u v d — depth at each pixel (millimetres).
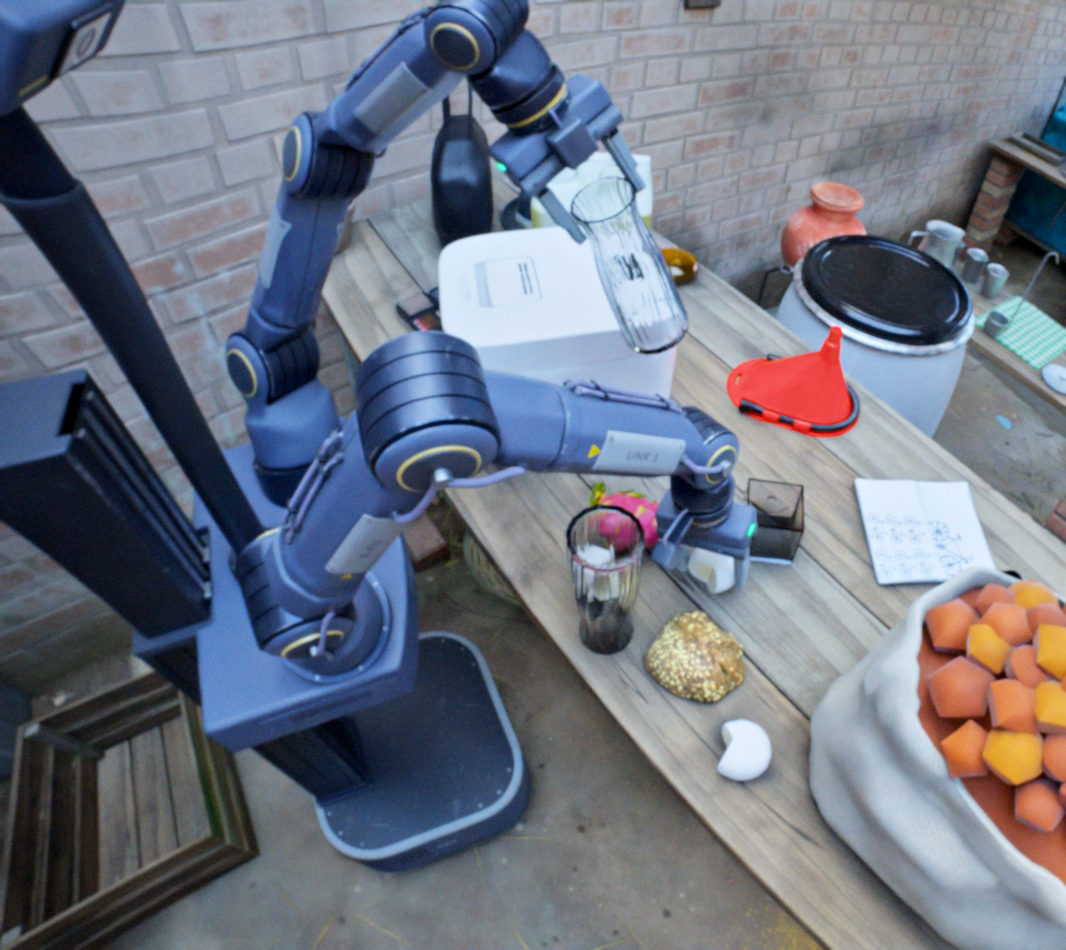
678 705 760
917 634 552
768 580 903
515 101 493
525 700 1676
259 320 724
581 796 1531
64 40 341
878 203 3009
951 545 990
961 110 3005
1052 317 3546
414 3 1150
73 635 1341
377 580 765
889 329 1440
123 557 588
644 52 1651
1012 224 3913
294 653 568
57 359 1024
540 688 1708
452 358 430
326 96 1146
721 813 680
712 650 778
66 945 1001
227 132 1038
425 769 1275
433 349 423
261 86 1036
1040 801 450
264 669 683
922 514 1012
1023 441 2763
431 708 1373
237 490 690
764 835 670
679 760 714
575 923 1313
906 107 2671
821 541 965
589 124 554
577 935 1295
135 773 1272
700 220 2251
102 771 1259
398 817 1190
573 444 524
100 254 444
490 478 455
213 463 638
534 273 904
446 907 1272
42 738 1138
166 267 1090
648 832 1501
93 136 889
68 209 412
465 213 1211
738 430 1089
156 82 909
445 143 1161
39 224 405
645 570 880
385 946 1181
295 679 687
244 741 662
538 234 977
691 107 1895
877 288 1562
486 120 1466
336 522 465
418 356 415
